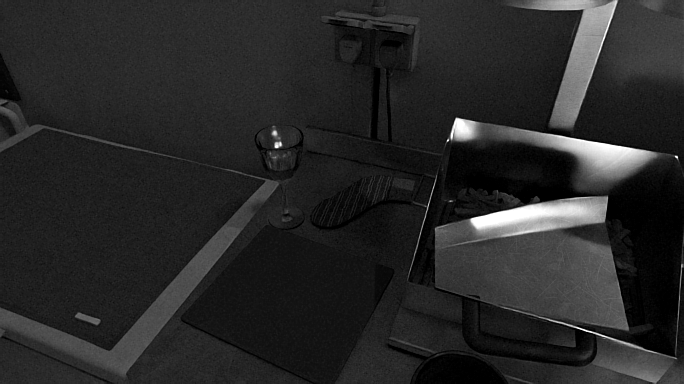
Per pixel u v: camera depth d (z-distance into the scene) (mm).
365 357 647
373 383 617
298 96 1061
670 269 621
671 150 833
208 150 1272
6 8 1245
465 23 838
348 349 652
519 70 850
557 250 667
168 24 1080
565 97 725
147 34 1120
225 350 657
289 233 839
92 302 774
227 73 1098
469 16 828
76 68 1278
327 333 673
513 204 765
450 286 667
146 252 864
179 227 917
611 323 606
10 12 1248
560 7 452
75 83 1315
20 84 1409
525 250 675
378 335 675
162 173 1062
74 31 1202
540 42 810
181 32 1079
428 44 884
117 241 887
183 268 834
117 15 1120
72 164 1091
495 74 870
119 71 1225
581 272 646
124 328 733
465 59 874
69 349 710
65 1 1155
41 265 840
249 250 806
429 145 1009
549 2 451
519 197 818
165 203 977
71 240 891
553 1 450
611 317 610
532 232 686
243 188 1016
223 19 1018
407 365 637
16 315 756
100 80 1271
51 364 782
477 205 774
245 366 637
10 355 841
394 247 816
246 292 733
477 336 578
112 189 1015
